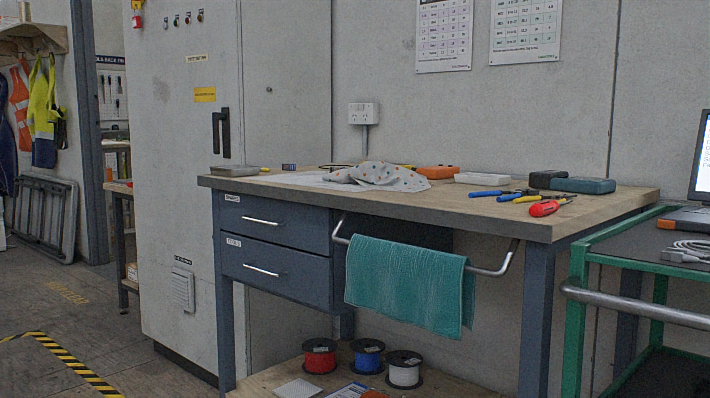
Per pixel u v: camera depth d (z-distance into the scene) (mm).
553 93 1496
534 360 963
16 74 4248
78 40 3675
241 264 1548
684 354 1266
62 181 4020
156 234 2257
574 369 893
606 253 857
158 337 2351
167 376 2267
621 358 1389
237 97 1765
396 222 1469
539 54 1506
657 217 1161
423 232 1566
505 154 1614
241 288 1872
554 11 1465
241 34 1750
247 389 1714
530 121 1550
